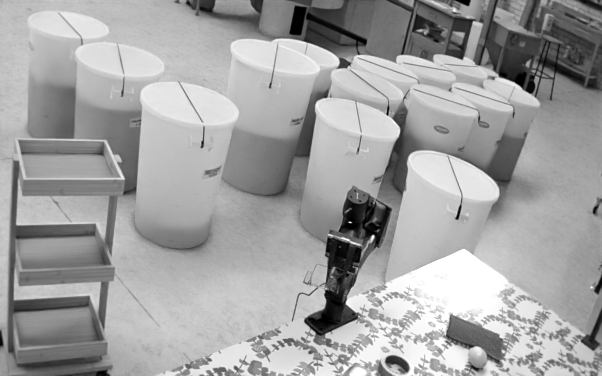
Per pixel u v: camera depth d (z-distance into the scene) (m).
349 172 3.963
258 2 8.476
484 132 5.276
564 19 11.296
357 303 2.196
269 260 3.803
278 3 7.975
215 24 7.977
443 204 3.503
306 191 4.197
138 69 3.826
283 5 7.965
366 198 1.865
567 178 6.565
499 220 5.171
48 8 6.875
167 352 2.921
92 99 3.732
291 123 4.326
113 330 2.941
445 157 3.918
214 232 3.903
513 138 5.790
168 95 3.594
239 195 4.382
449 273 2.533
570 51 11.868
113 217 2.522
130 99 3.739
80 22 4.329
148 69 3.869
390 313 2.195
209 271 3.550
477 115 5.236
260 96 4.191
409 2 7.535
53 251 2.513
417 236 3.631
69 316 2.712
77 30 4.167
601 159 7.561
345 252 1.838
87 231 2.672
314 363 1.877
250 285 3.542
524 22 12.170
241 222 4.088
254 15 8.908
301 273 3.776
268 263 3.774
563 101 9.699
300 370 1.835
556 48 12.057
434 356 2.050
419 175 3.550
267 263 3.771
